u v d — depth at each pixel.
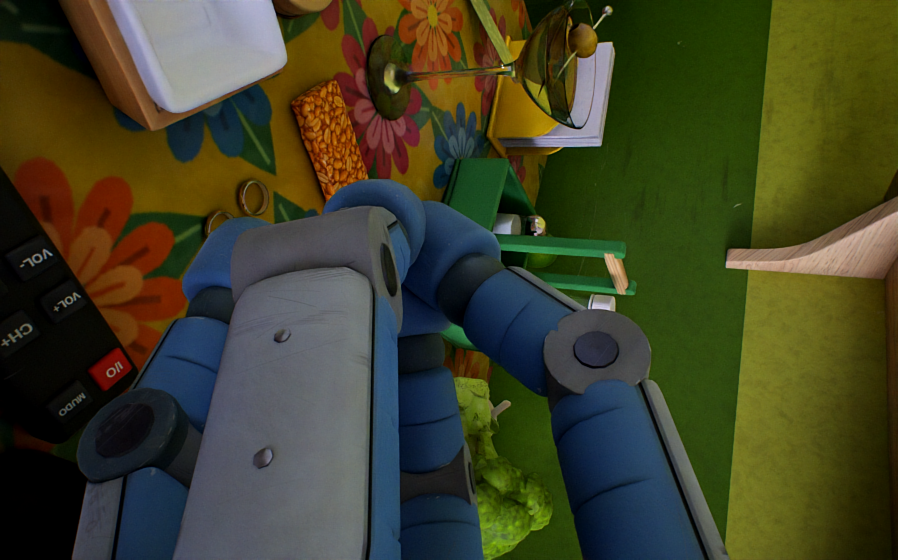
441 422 0.149
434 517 0.140
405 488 0.147
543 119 0.668
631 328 0.115
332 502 0.056
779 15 1.007
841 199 0.820
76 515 0.209
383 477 0.064
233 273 0.082
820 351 0.739
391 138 0.504
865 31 0.932
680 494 0.093
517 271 0.131
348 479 0.059
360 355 0.070
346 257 0.081
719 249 0.849
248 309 0.076
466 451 0.156
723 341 0.786
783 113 0.916
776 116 0.918
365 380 0.068
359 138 0.461
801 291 0.781
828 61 0.931
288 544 0.054
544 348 0.115
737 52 1.001
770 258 0.789
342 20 0.430
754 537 0.674
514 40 0.742
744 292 0.807
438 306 0.143
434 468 0.148
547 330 0.118
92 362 0.260
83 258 0.274
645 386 0.107
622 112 1.030
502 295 0.126
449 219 0.143
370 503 0.060
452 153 0.612
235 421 0.064
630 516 0.092
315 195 0.420
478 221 0.573
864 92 0.884
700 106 0.977
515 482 0.527
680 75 1.022
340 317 0.072
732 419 0.738
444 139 0.593
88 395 0.257
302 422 0.062
